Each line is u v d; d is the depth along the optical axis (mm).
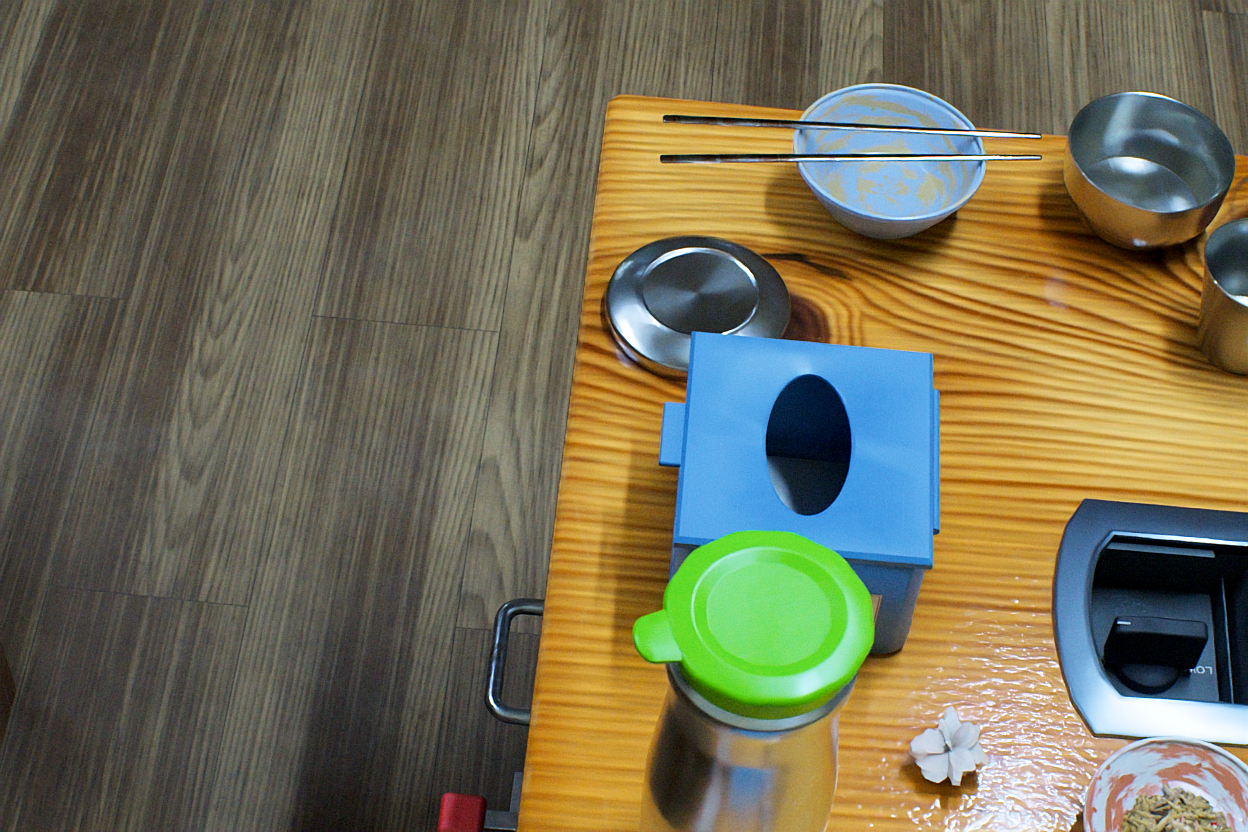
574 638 1200
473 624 2056
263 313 2270
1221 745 1175
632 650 1197
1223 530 1259
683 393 1306
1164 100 1400
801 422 1263
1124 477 1284
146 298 2275
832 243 1384
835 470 1269
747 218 1393
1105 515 1262
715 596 934
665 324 1313
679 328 1312
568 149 2431
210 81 2472
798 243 1382
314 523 2115
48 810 1914
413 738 1979
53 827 1904
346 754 1966
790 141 1436
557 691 1179
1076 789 1157
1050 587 1234
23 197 2354
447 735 1983
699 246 1352
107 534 2095
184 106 2447
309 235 2338
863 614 930
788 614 930
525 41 2534
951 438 1295
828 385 1236
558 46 2531
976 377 1324
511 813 1308
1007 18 2600
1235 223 1315
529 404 2215
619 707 1175
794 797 980
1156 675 1244
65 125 2422
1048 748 1171
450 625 2054
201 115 2439
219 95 2459
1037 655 1207
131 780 1937
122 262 2303
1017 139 1448
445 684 2015
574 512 1250
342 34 2528
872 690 1189
